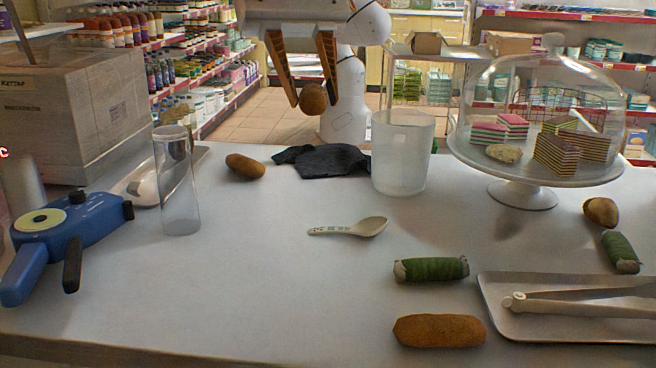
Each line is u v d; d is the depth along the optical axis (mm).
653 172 977
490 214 794
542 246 704
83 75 798
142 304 567
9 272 555
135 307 562
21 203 718
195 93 3772
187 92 4236
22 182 707
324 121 1397
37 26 2171
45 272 620
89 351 509
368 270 642
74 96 778
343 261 660
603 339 520
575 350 508
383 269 644
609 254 661
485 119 2987
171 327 532
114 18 2714
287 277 624
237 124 4129
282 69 560
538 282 614
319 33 597
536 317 554
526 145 844
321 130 1419
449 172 955
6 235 702
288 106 4683
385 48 2501
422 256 675
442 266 609
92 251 669
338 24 616
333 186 885
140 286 599
